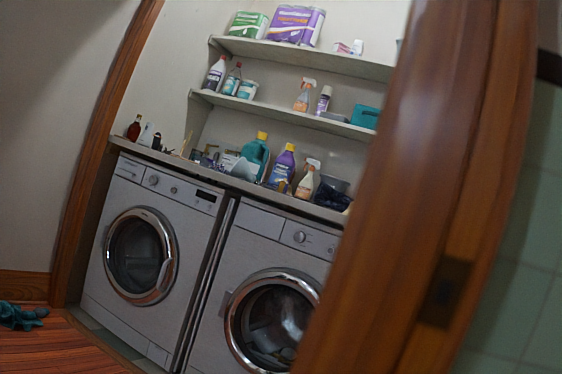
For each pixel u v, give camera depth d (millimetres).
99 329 1868
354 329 381
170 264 1743
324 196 1745
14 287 1619
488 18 369
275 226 1630
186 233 1786
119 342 1829
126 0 1831
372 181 407
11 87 1407
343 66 2288
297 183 2431
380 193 397
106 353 1647
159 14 2072
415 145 391
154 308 1788
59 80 1641
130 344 1814
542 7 424
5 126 1435
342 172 2340
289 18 2361
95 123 1885
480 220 354
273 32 2388
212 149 2682
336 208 1682
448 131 370
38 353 1330
